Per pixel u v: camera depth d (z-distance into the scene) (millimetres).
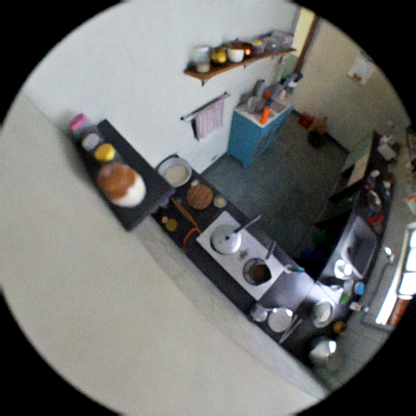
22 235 105
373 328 566
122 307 184
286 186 2140
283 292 971
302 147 2392
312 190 2111
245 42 760
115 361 100
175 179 1266
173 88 821
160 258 525
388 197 1182
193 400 110
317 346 699
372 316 648
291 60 1855
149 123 906
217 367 213
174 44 573
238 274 942
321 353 642
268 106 1204
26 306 65
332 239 1613
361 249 1160
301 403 200
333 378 509
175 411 82
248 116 1435
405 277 606
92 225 288
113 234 354
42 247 127
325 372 604
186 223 1163
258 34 808
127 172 391
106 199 485
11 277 66
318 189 2115
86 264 187
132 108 732
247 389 189
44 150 265
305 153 2347
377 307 660
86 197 356
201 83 938
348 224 1112
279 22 767
